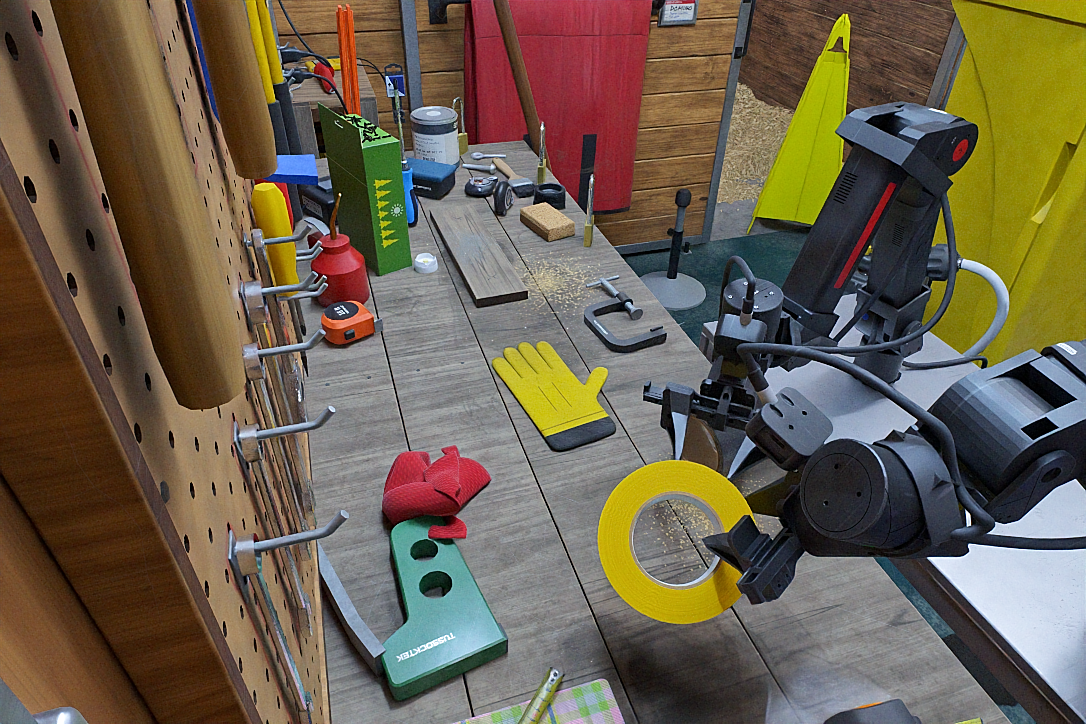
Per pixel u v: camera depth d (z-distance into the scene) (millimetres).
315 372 1024
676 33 2661
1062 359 432
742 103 4608
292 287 483
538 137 1725
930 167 719
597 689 649
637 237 3147
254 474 374
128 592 211
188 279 201
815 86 2984
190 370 211
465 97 2519
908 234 821
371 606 718
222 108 352
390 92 1257
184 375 212
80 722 126
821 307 788
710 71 2796
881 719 562
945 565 755
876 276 895
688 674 668
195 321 206
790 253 3277
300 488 582
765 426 505
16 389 164
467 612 684
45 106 182
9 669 167
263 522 400
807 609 727
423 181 1491
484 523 807
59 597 198
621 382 1022
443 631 666
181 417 262
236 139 359
